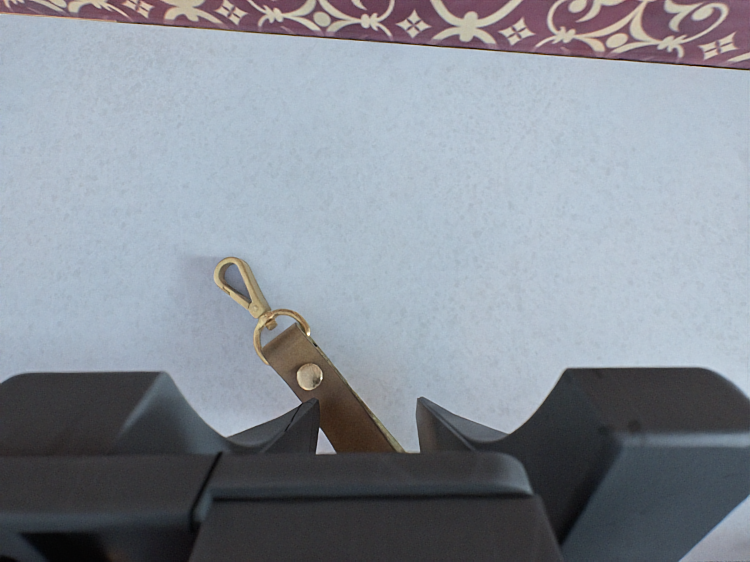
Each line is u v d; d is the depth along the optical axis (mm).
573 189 181
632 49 184
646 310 170
